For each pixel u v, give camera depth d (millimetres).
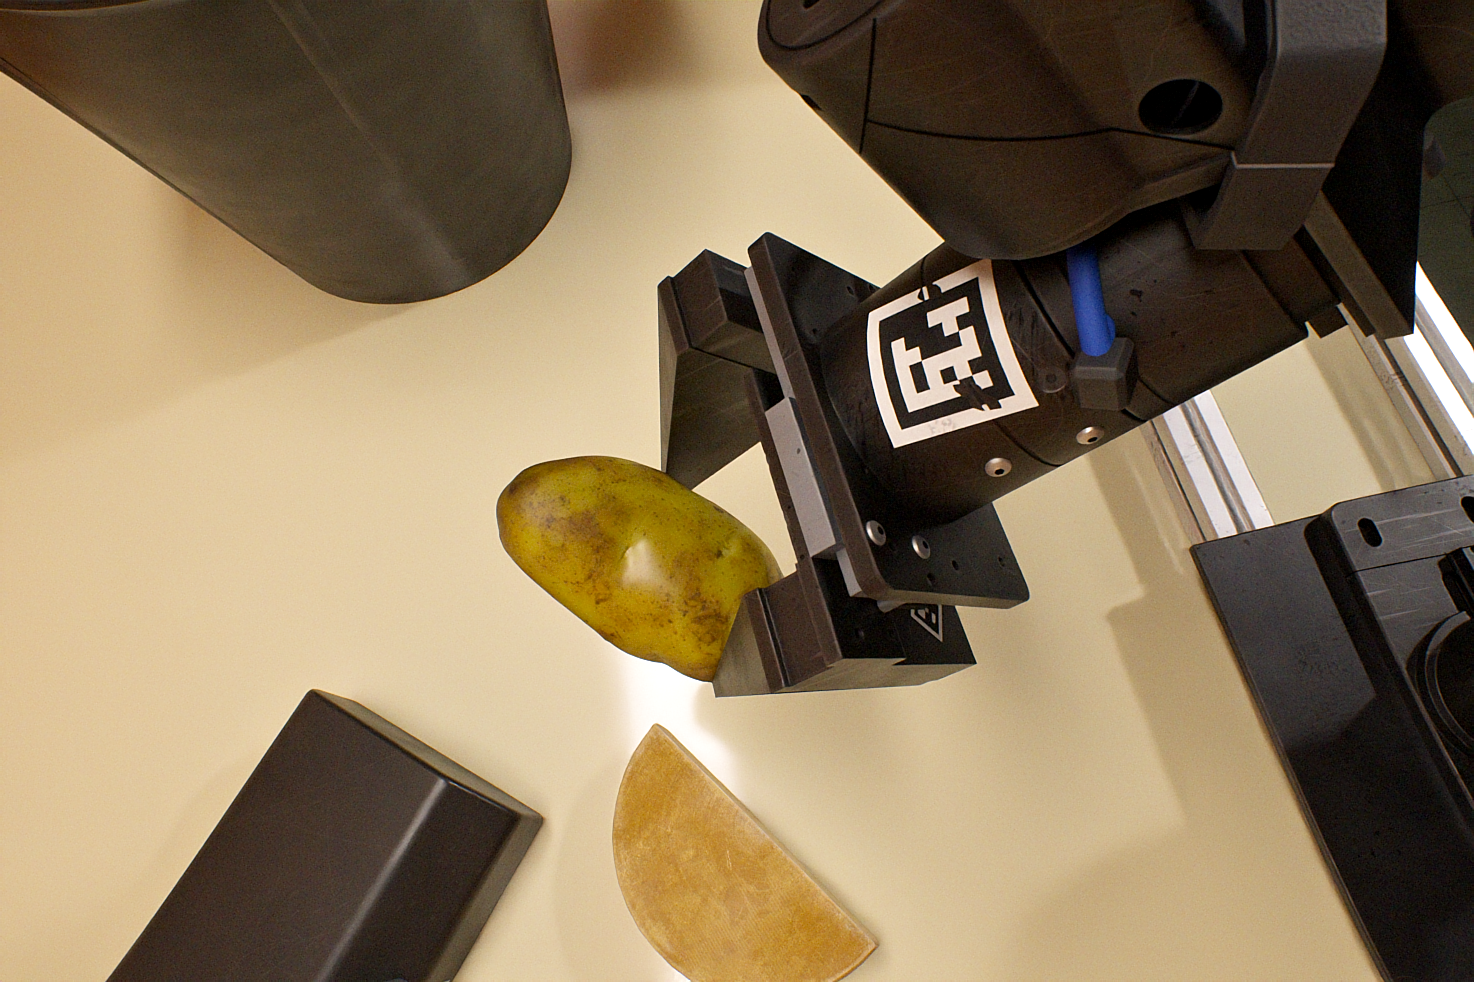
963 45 141
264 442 563
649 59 650
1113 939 421
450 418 557
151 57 367
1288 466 495
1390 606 419
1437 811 396
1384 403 503
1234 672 459
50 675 520
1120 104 148
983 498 230
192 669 513
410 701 494
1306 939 414
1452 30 179
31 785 498
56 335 609
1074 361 189
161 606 529
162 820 484
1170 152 154
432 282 572
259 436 565
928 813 448
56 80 390
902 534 221
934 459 218
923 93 148
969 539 246
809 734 467
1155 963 416
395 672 501
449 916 411
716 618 296
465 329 580
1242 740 447
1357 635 425
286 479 552
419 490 541
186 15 351
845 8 147
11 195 659
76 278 626
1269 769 441
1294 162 147
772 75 633
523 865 458
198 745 497
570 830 462
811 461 223
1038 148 154
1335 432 500
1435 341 486
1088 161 156
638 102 636
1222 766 443
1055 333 196
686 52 649
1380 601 420
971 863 438
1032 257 180
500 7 451
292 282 607
